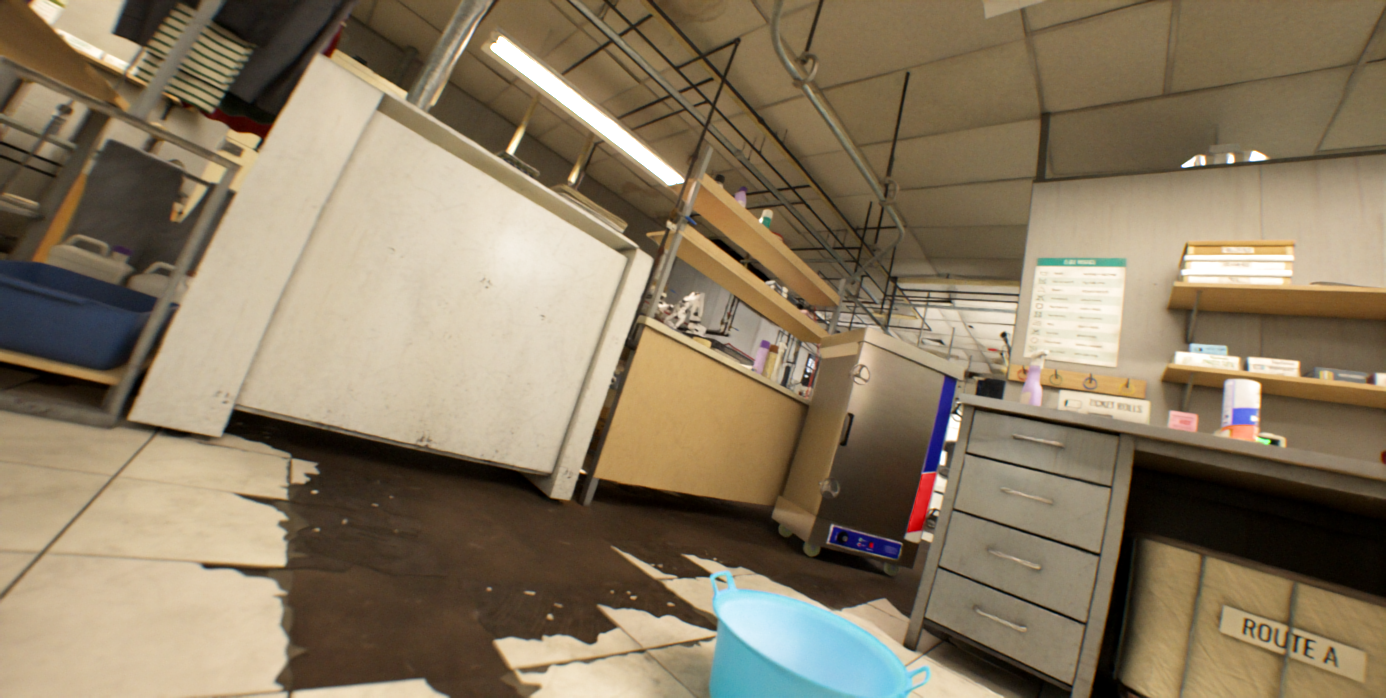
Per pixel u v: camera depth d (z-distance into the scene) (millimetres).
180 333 1021
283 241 1159
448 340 1544
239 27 1089
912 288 5240
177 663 473
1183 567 1056
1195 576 1035
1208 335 1573
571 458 1880
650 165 3811
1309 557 1206
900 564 2426
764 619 986
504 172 1643
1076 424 1293
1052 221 2138
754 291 2698
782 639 975
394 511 1190
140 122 928
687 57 2957
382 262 1377
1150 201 1853
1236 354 1495
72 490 681
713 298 6887
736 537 2354
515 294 1700
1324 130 1748
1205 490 1414
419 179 1427
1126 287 1825
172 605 552
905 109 2706
